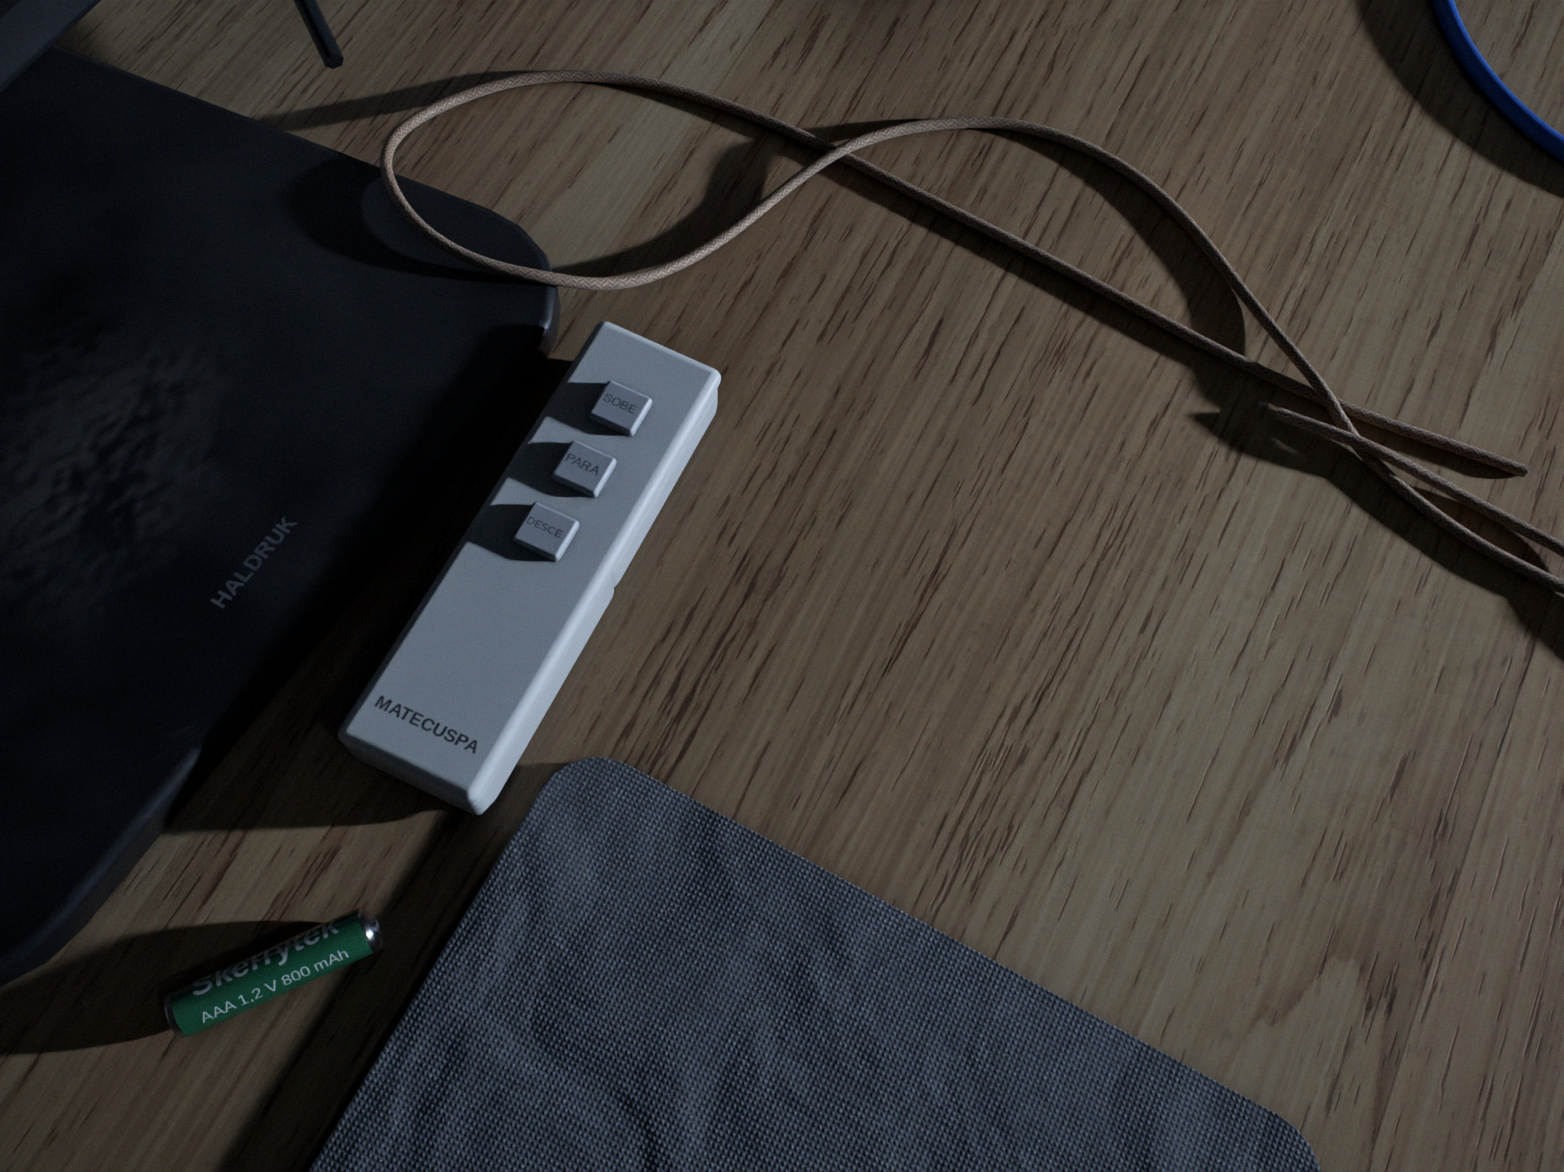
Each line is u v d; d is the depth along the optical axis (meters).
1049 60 0.443
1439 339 0.408
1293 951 0.339
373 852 0.338
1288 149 0.433
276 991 0.318
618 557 0.352
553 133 0.423
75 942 0.328
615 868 0.335
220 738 0.336
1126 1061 0.324
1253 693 0.364
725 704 0.356
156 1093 0.316
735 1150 0.313
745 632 0.364
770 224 0.414
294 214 0.391
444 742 0.329
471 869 0.338
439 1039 0.319
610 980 0.325
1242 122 0.436
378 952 0.330
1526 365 0.406
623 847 0.337
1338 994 0.336
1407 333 0.409
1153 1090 0.322
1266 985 0.336
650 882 0.334
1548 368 0.406
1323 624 0.372
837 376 0.395
